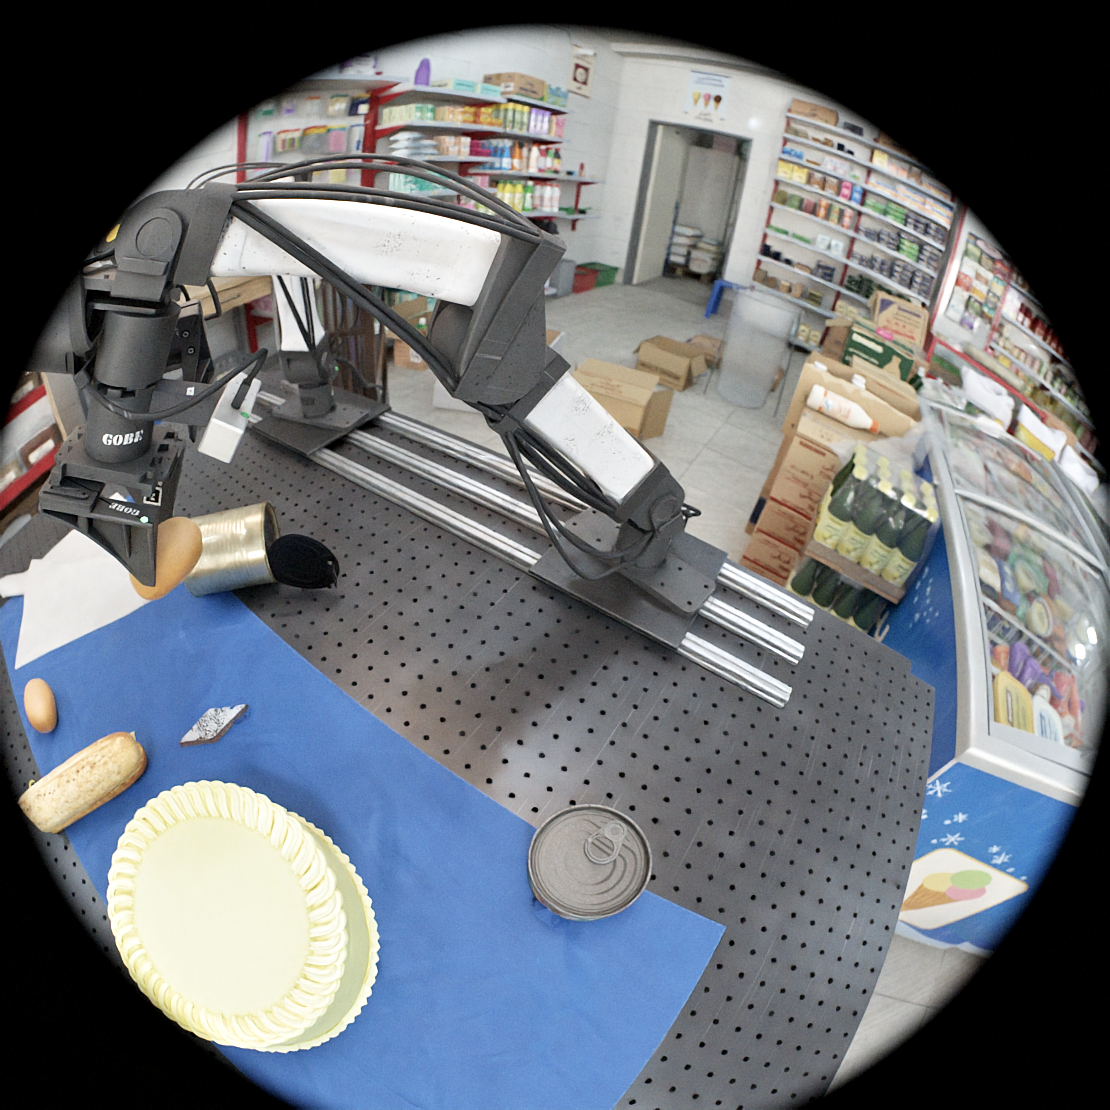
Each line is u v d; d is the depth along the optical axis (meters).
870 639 0.633
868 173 2.628
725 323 4.348
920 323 2.137
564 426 0.412
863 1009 0.292
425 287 0.274
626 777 0.473
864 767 0.490
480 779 0.458
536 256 0.261
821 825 0.442
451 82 1.753
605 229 4.528
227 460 0.264
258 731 0.453
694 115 3.102
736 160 4.850
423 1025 0.290
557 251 0.263
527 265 0.265
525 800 0.448
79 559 0.567
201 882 0.282
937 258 2.638
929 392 2.071
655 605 0.593
